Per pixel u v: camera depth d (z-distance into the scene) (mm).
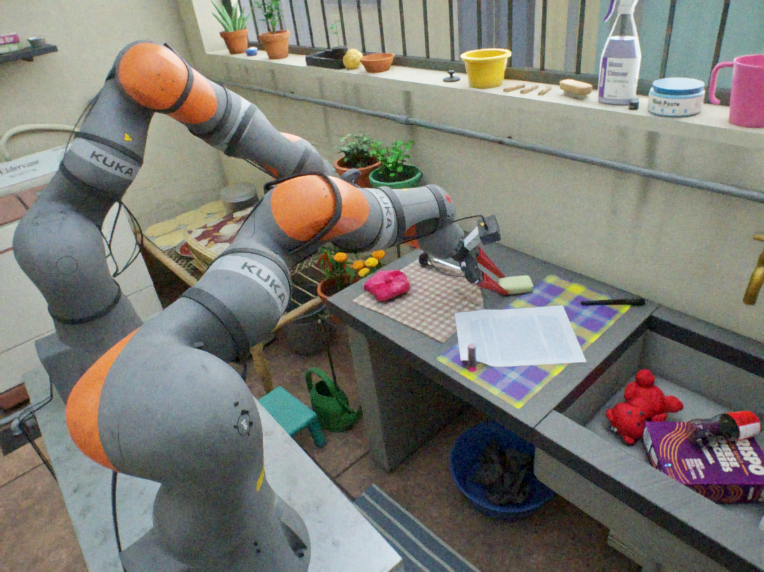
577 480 1090
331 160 2210
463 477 1812
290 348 2529
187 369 646
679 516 874
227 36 2440
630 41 1184
